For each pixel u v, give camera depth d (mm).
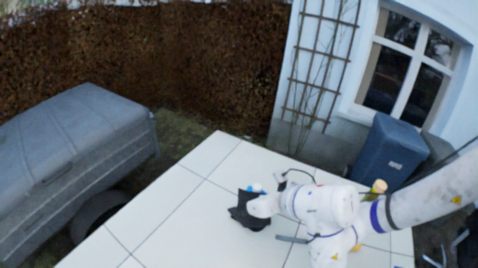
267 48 1801
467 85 841
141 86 2622
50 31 1046
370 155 1302
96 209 756
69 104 969
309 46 1543
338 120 1724
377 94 1566
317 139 1923
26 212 418
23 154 501
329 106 1709
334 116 1728
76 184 719
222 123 2520
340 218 307
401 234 576
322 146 1929
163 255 510
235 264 521
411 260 445
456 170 174
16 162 451
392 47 1278
